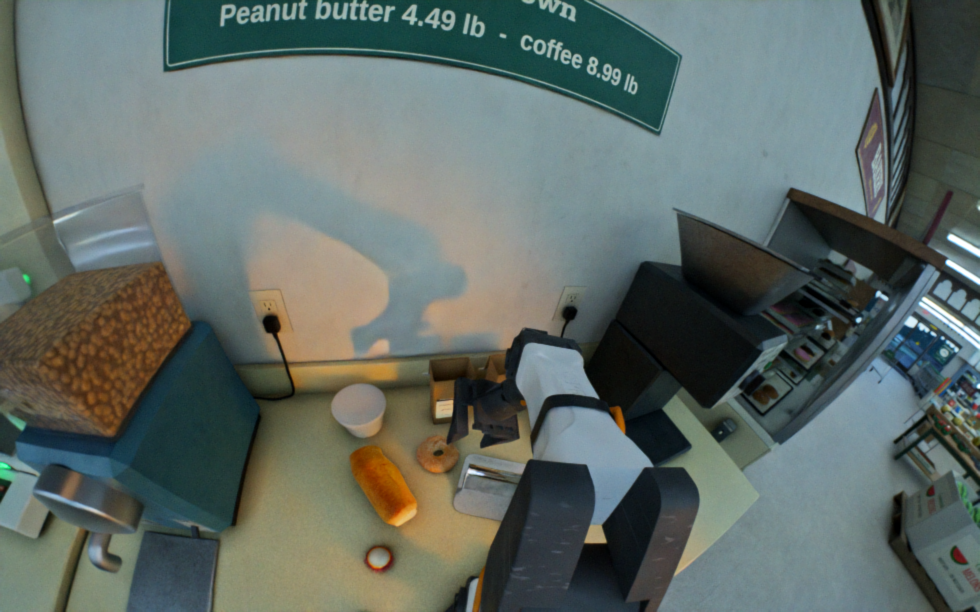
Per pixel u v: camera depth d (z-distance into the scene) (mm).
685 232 454
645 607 83
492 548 133
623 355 622
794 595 608
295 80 245
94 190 176
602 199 520
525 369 272
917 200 1396
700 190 570
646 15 276
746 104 424
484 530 412
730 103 418
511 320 664
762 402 925
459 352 681
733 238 354
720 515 442
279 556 285
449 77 310
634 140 447
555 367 233
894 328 375
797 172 625
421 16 235
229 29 155
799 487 1242
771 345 339
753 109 435
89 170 154
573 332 767
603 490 122
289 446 462
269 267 404
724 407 1001
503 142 400
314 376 561
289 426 500
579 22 278
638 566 89
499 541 122
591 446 132
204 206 296
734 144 498
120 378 158
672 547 90
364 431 542
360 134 329
